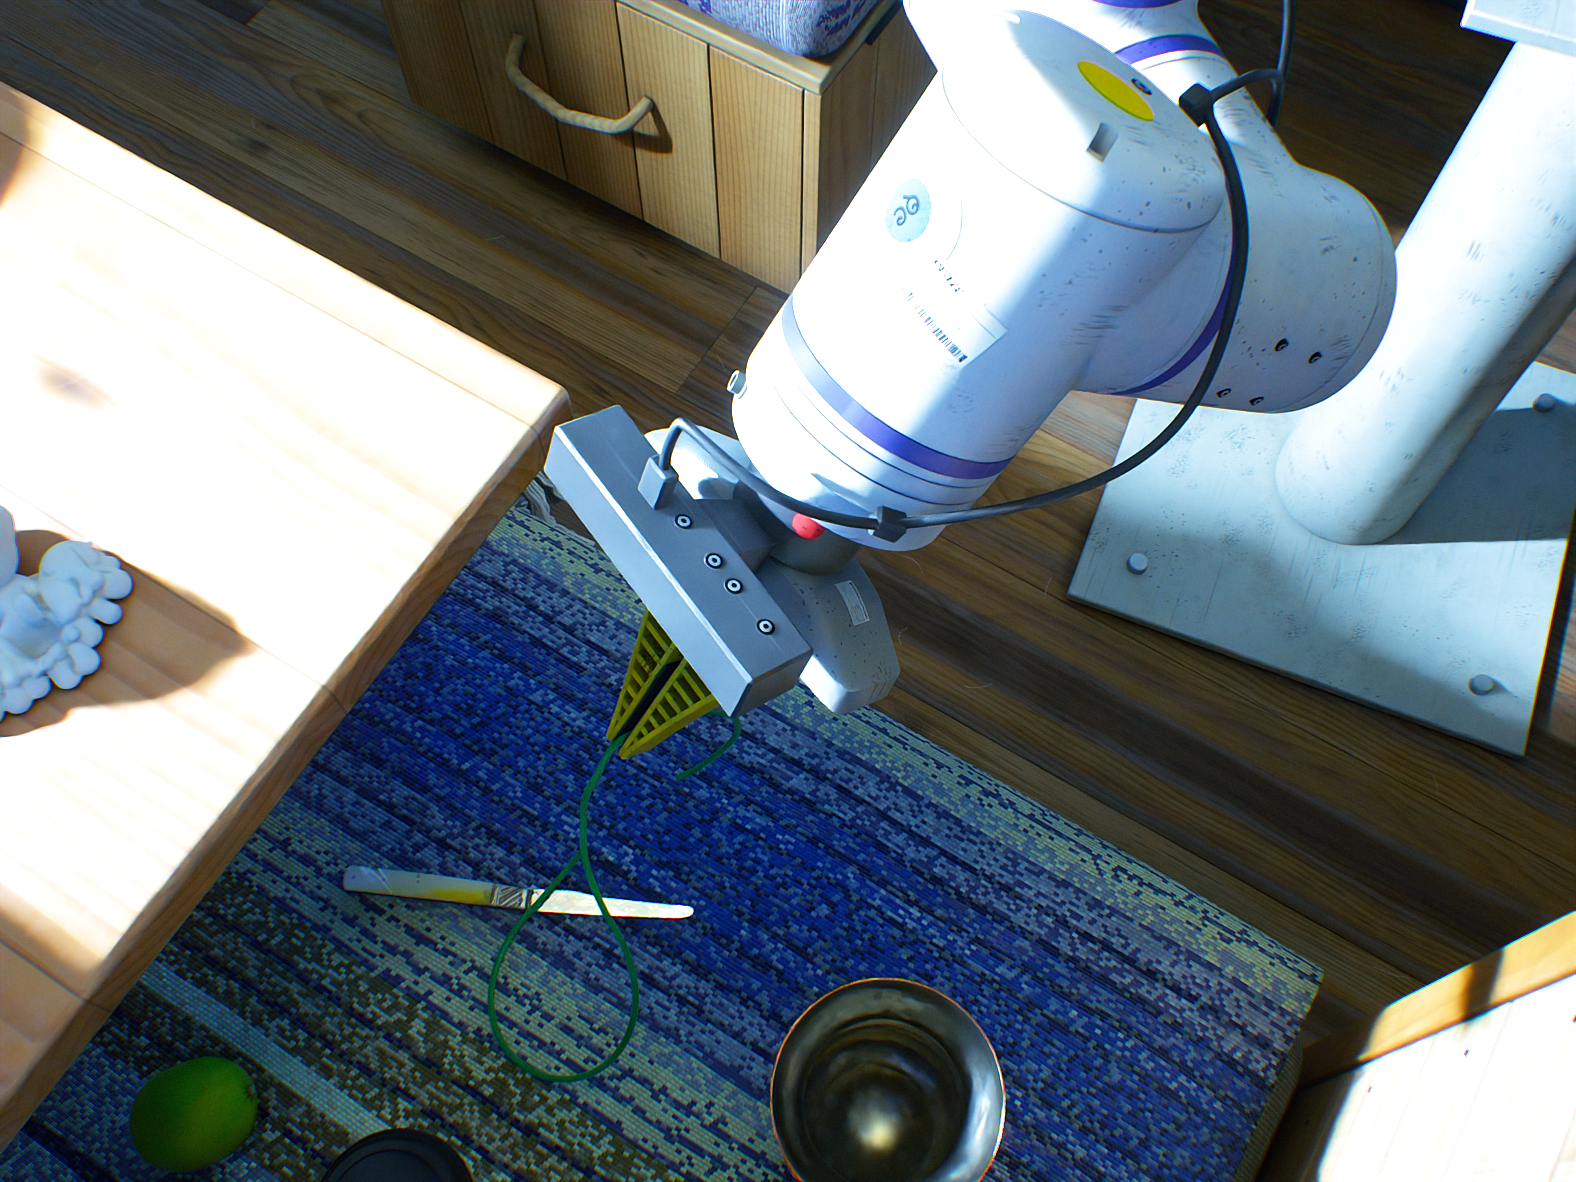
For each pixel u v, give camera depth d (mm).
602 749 799
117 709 560
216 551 588
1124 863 792
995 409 509
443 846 775
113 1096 724
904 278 489
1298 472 1380
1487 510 1427
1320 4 1719
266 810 566
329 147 1619
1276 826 1308
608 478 549
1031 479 1453
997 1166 712
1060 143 450
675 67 1278
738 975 747
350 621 576
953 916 767
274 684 564
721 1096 721
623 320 1527
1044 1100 726
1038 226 464
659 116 1347
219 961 751
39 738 555
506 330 1521
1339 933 1269
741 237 1431
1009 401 507
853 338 506
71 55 1672
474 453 607
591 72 1349
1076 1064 734
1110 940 768
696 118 1319
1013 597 1399
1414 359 1166
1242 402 599
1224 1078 742
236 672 566
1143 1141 722
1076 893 779
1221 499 1429
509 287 1543
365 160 1612
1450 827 1309
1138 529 1415
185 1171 686
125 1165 710
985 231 470
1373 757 1335
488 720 806
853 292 504
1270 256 537
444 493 599
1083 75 478
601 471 550
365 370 624
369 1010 739
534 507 1007
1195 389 524
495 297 1538
